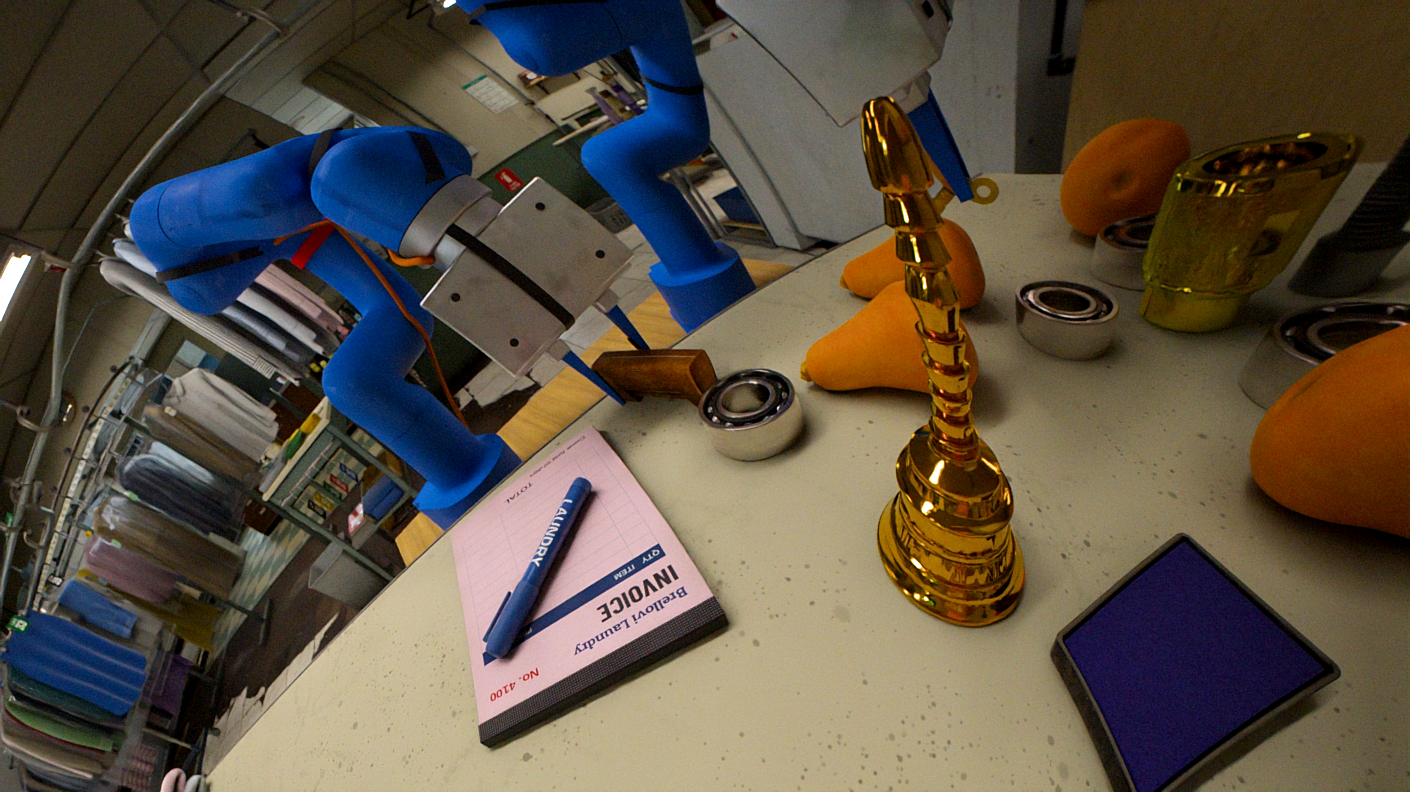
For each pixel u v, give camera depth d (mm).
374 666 416
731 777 170
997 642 87
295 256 329
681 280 333
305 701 500
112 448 2687
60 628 2020
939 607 108
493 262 194
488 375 2575
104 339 2206
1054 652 59
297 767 461
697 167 969
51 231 1038
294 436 1812
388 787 341
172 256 248
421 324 394
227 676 4290
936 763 105
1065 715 56
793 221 743
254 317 935
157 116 698
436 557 404
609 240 169
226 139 1167
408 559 702
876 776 124
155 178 1286
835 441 156
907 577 119
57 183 700
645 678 216
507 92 1212
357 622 474
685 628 197
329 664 487
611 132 180
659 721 204
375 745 371
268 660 3515
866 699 133
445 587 376
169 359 4914
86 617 2328
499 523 337
